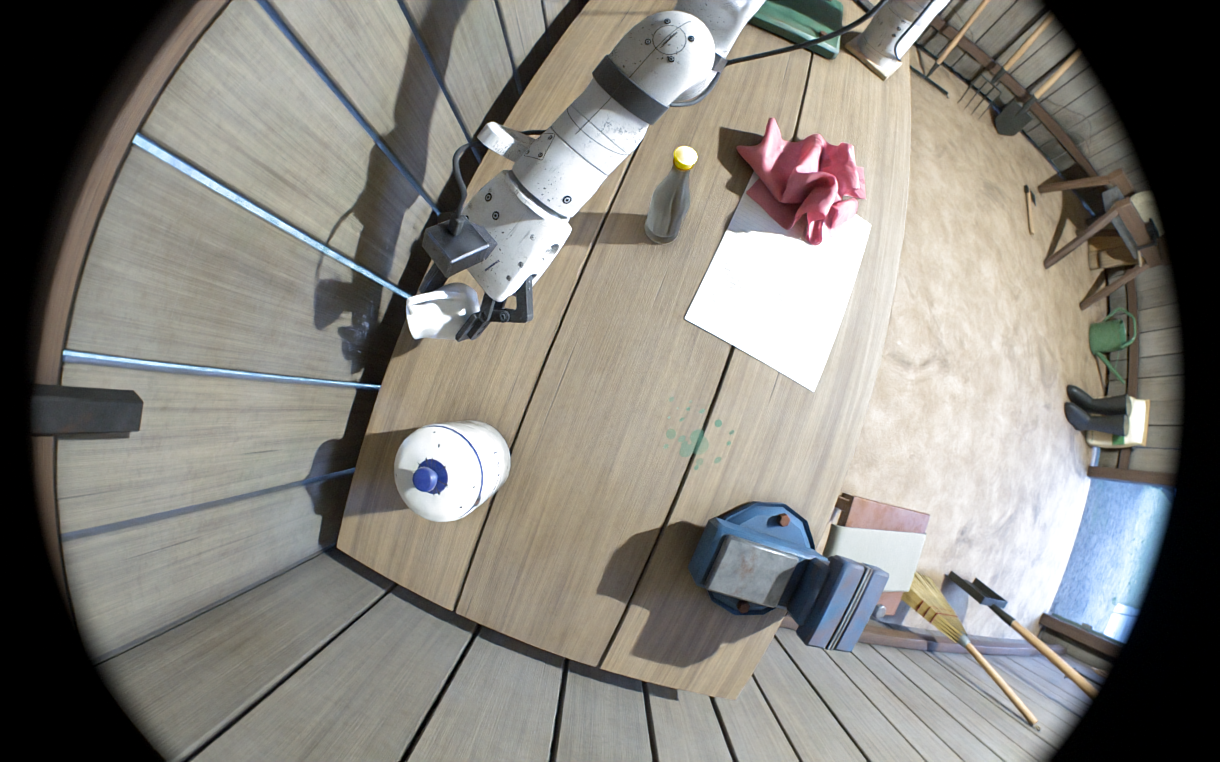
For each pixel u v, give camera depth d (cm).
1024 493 136.7
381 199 45.8
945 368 139.7
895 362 139.8
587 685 55.6
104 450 16.3
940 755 41.6
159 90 10.1
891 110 56.0
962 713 57.3
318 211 35.9
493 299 39.6
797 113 55.8
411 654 46.6
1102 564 133.0
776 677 72.9
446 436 39.7
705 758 43.3
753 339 53.7
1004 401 139.0
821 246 54.4
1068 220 144.6
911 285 141.4
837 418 53.4
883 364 139.8
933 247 142.3
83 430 11.1
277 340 37.2
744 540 44.0
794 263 54.2
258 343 34.3
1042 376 139.6
